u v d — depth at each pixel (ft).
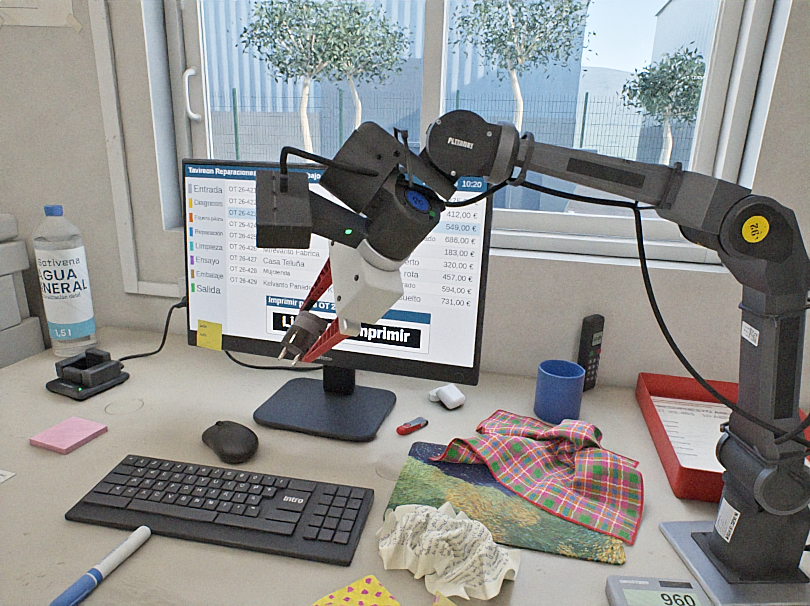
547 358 3.637
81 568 1.943
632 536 2.185
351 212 1.648
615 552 2.088
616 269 3.373
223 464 2.591
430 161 1.666
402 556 2.006
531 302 3.554
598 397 3.407
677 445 2.819
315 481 2.383
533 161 1.539
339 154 1.503
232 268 2.994
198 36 3.838
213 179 2.918
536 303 3.549
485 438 2.639
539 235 3.679
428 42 3.506
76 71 3.823
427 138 1.550
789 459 1.765
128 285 4.200
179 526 2.115
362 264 1.670
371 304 1.720
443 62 3.567
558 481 2.441
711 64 3.274
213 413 3.062
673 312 3.367
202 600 1.827
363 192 1.536
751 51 3.080
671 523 2.231
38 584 1.869
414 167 1.546
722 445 2.027
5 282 3.925
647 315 3.409
